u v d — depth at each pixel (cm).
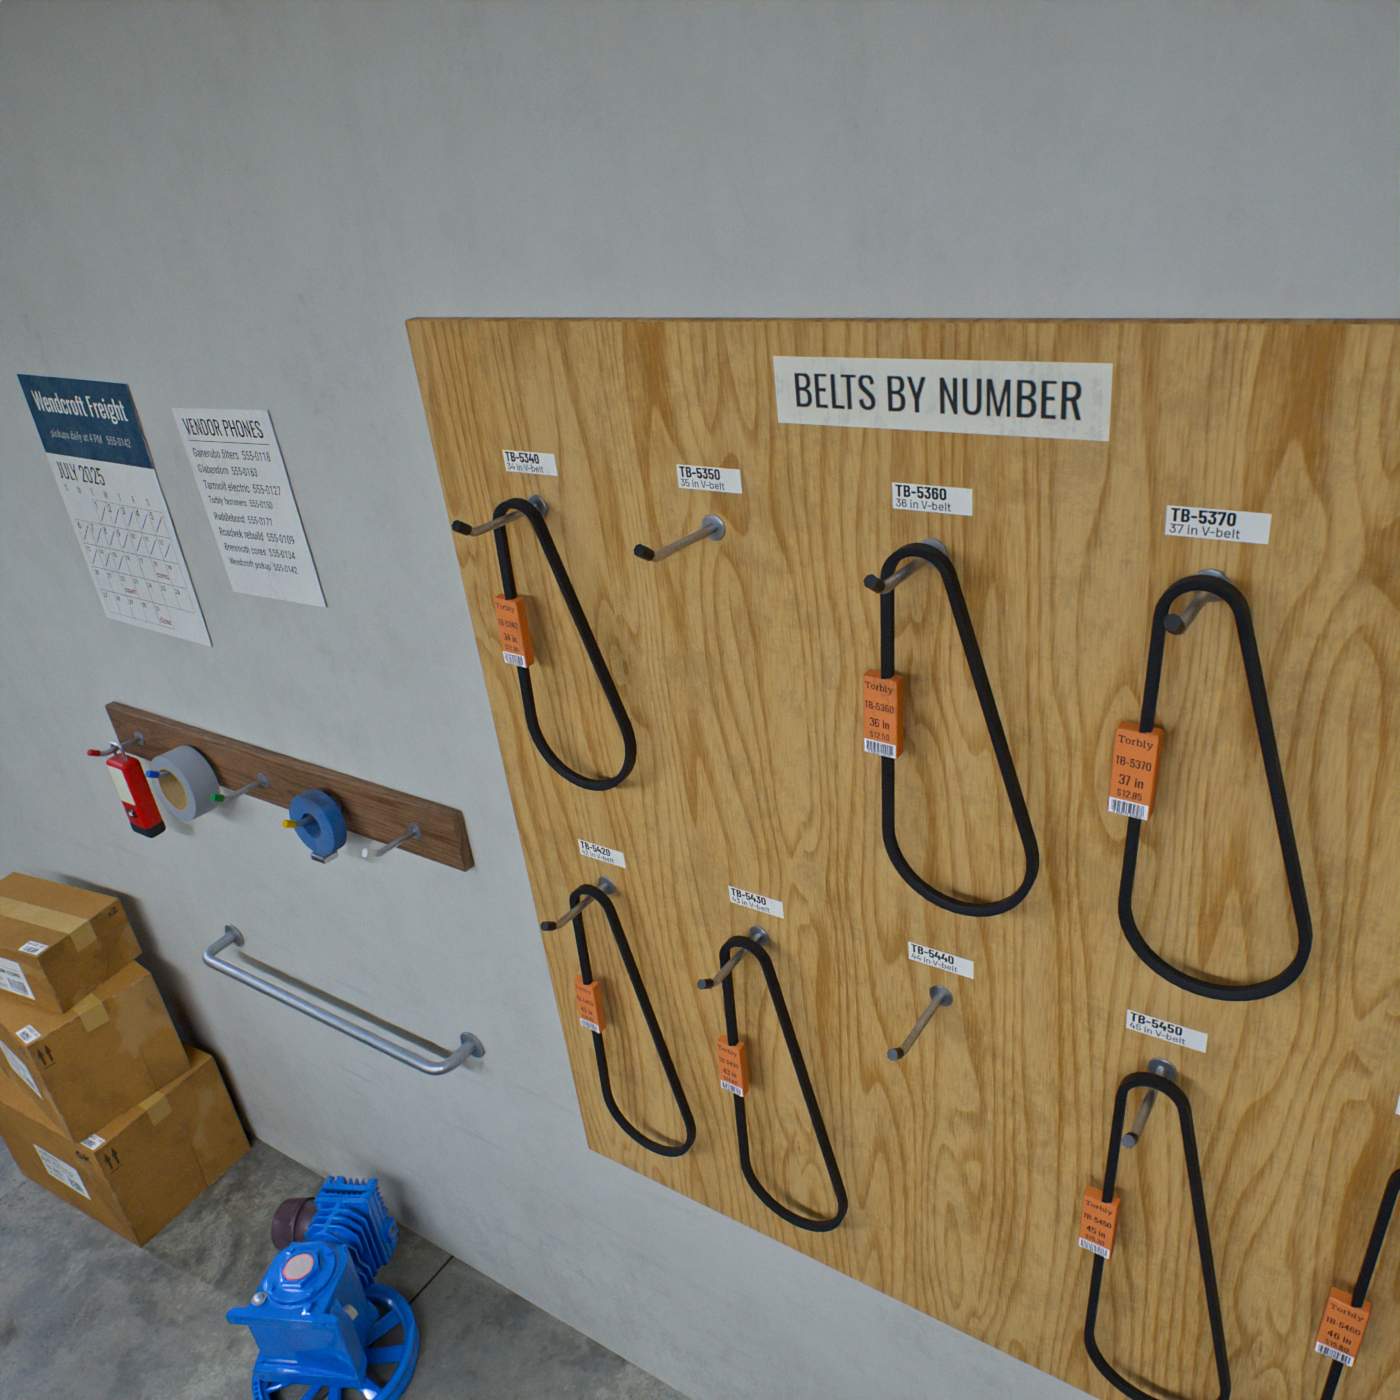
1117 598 95.0
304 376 142.5
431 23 109.5
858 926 128.8
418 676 157.4
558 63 104.0
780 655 117.6
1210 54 76.9
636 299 110.6
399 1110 224.4
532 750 147.1
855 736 116.9
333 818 174.8
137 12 130.4
